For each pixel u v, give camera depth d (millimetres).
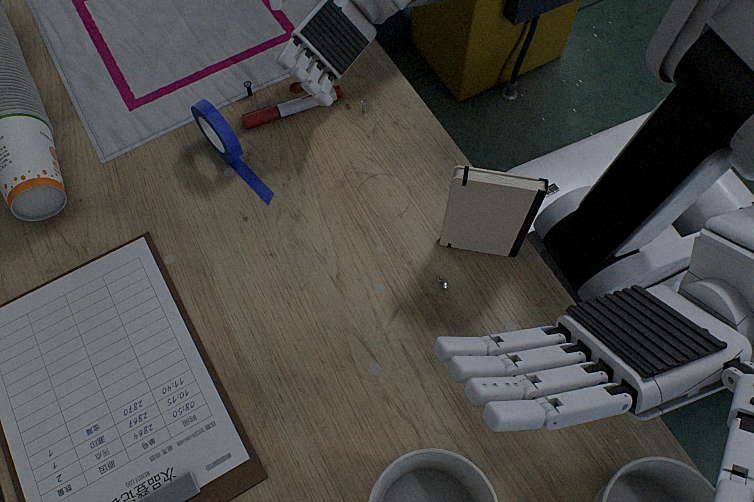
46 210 681
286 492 565
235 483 566
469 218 617
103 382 609
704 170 783
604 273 999
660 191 841
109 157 741
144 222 699
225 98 783
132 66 810
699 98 731
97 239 689
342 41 719
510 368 328
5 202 713
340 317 645
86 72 806
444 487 560
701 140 757
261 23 845
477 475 513
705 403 1388
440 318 644
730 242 353
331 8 707
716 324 341
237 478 568
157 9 861
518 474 571
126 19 852
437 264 673
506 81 1838
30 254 681
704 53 705
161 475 568
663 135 808
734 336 330
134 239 686
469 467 515
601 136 1275
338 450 582
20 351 624
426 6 1697
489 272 668
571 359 340
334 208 707
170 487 559
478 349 340
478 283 662
